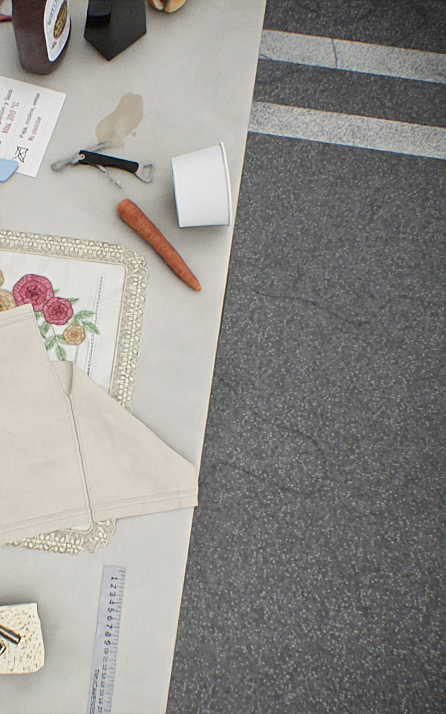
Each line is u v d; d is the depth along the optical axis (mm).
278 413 1888
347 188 2035
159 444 944
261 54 2136
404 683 1734
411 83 2110
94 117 1080
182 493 943
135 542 936
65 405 973
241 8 1121
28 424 967
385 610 1773
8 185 1055
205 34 1111
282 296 1963
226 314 1953
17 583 925
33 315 1006
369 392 1899
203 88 1089
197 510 1832
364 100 2099
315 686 1734
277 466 1856
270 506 1833
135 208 1015
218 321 1007
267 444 1870
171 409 976
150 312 1008
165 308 1009
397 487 1841
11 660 863
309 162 2055
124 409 962
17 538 935
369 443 1868
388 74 2117
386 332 1937
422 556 1802
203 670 1745
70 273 1022
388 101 2097
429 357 1920
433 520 1822
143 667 901
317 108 2094
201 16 1118
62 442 961
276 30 2156
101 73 1097
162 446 943
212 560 1804
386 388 1901
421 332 1936
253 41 1107
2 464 956
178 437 967
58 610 917
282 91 2108
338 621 1768
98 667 900
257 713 1722
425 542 1809
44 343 998
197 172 946
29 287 1017
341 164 2052
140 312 1007
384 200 2025
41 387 979
